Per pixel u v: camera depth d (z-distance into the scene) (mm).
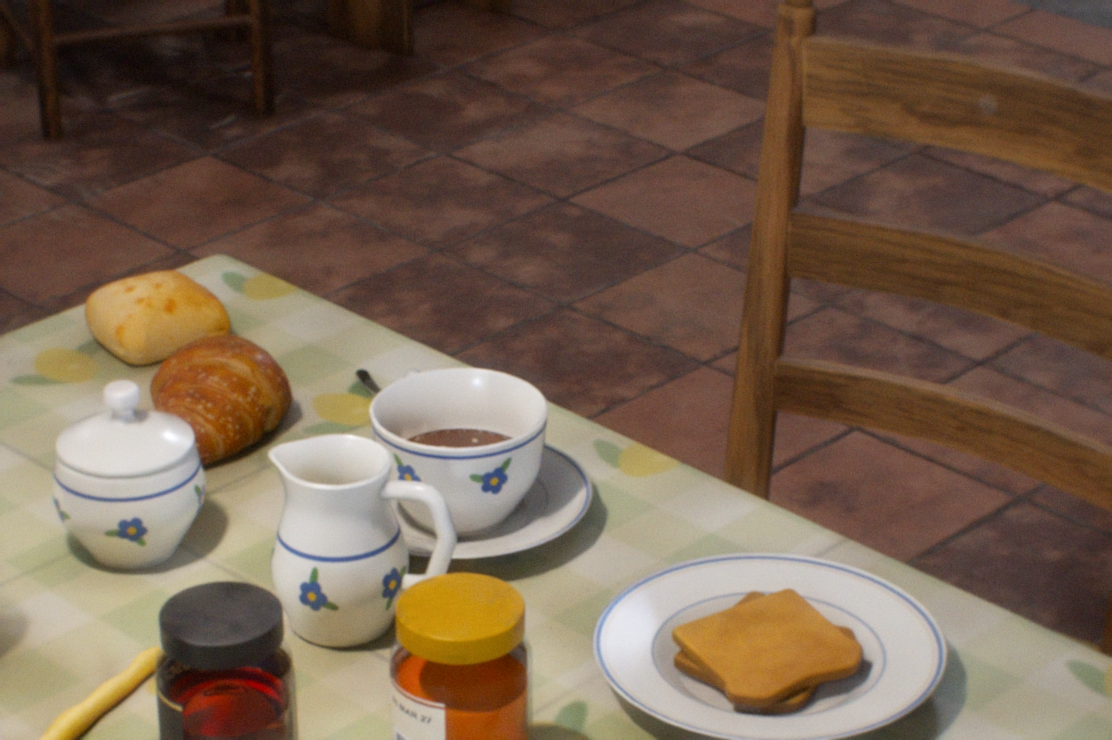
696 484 1709
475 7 4775
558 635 1559
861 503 3283
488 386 1677
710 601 1562
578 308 3750
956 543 3202
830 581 1573
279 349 1872
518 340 3665
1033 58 4562
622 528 1663
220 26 4265
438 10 4772
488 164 4182
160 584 1609
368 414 1791
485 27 4698
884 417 2203
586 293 3792
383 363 1854
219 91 4445
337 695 1507
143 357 1842
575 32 4676
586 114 4355
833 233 2169
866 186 4103
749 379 2233
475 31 4681
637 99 4410
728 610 1527
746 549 1641
